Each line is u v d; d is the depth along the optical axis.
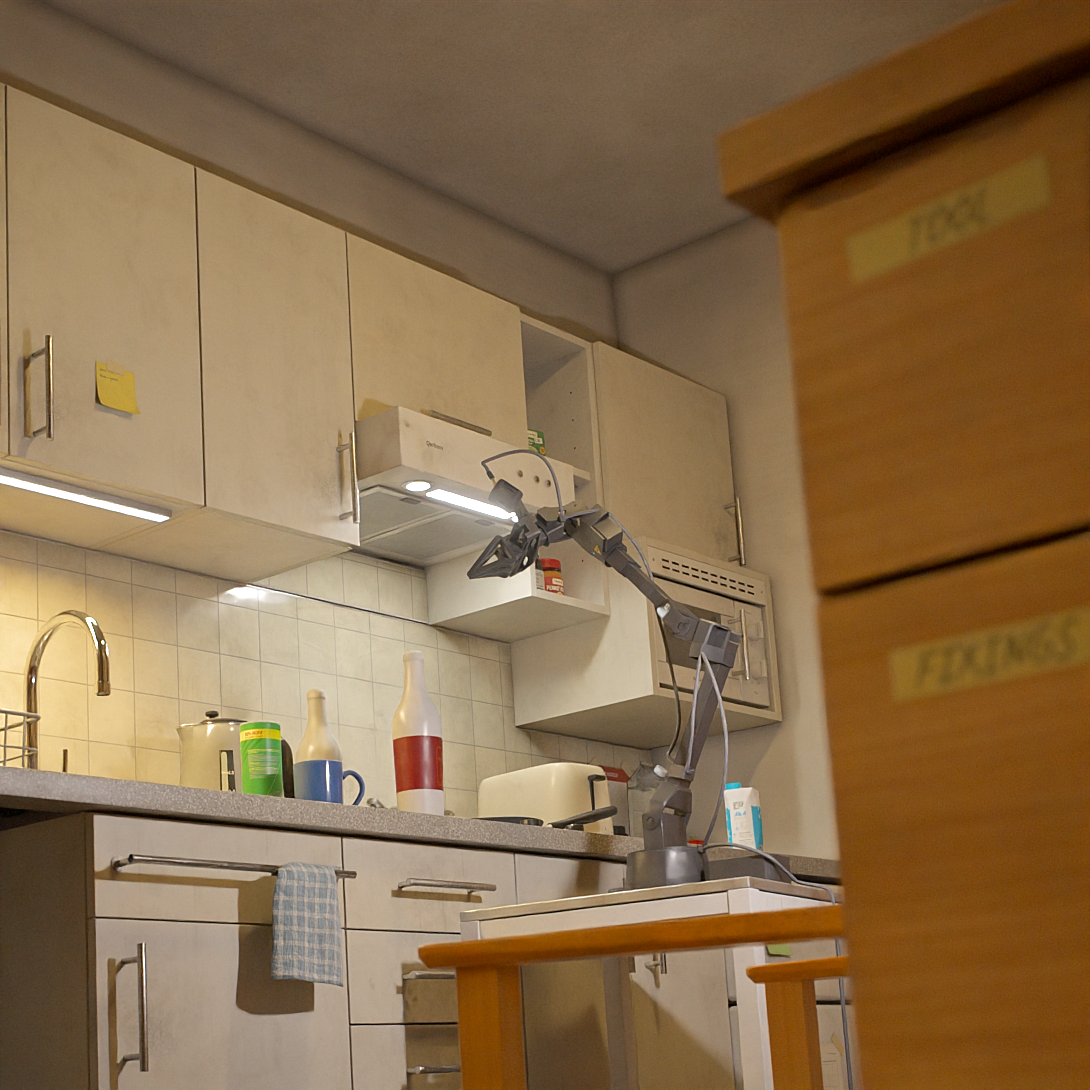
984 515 0.574
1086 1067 0.534
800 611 4.208
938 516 0.584
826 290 0.621
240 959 2.618
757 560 4.300
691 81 3.802
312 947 2.632
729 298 4.432
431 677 3.889
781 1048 2.003
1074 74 0.573
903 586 0.590
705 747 4.342
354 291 3.450
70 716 3.169
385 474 3.345
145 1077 2.460
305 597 3.651
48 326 2.890
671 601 2.895
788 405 4.288
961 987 0.563
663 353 4.547
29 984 2.520
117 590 3.293
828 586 0.609
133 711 3.274
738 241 4.431
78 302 2.944
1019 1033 0.549
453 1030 2.925
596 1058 3.183
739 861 2.766
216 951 2.588
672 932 1.439
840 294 0.617
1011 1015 0.551
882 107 0.600
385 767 3.737
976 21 0.580
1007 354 0.574
